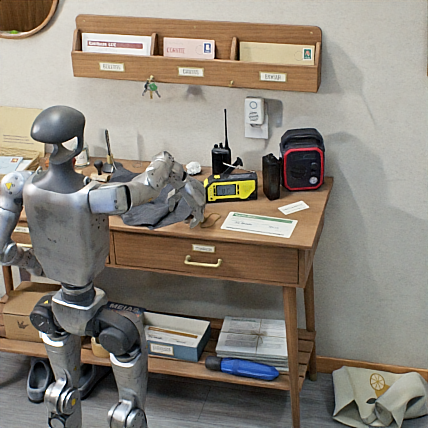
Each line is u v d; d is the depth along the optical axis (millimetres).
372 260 3361
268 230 2966
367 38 2979
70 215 2553
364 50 3000
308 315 3446
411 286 3375
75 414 3071
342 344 3567
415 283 3365
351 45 3002
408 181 3182
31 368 3614
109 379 3651
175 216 3053
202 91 3200
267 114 3176
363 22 2957
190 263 3009
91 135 3384
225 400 3530
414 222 3250
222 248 2995
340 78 3063
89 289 2748
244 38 3061
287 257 2955
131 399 2921
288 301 3060
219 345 3338
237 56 3086
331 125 3149
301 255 2940
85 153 3328
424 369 3527
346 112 3115
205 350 3420
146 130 3322
